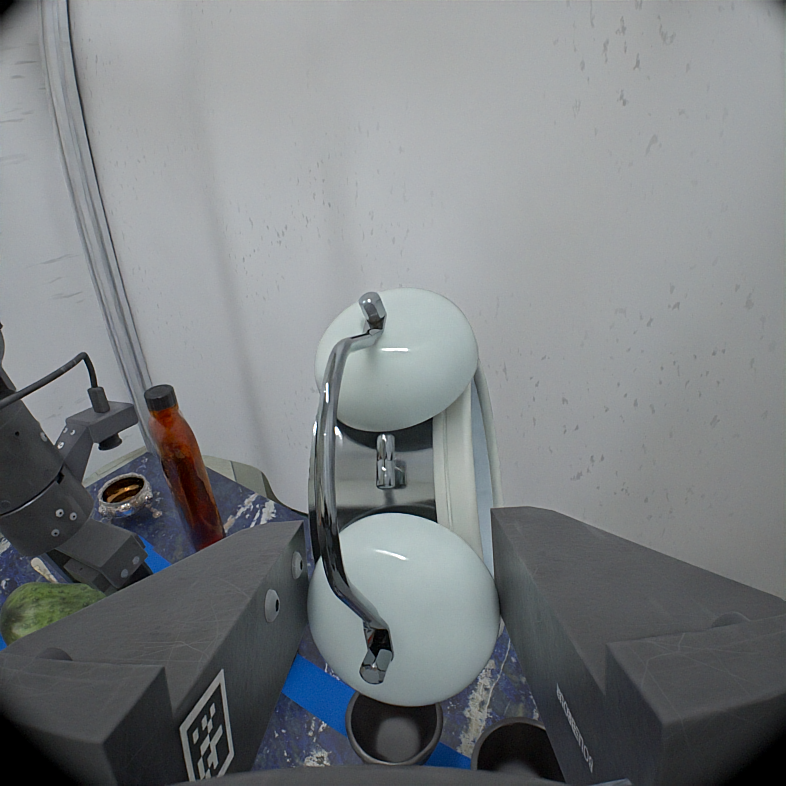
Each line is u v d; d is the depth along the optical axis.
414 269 0.376
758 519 0.319
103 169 0.551
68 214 0.583
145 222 0.565
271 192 0.426
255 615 0.077
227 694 0.062
